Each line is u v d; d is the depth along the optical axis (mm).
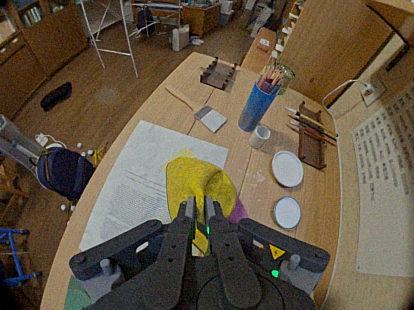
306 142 396
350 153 366
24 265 386
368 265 158
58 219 690
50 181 511
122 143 316
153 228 77
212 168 192
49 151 514
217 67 492
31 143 744
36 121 985
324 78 462
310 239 274
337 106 498
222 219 92
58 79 1308
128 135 328
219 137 365
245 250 83
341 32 303
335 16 274
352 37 294
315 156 378
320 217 303
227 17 2402
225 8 2274
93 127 1098
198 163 193
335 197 334
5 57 515
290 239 67
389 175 204
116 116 1188
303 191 331
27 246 478
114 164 289
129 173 287
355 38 290
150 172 297
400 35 150
